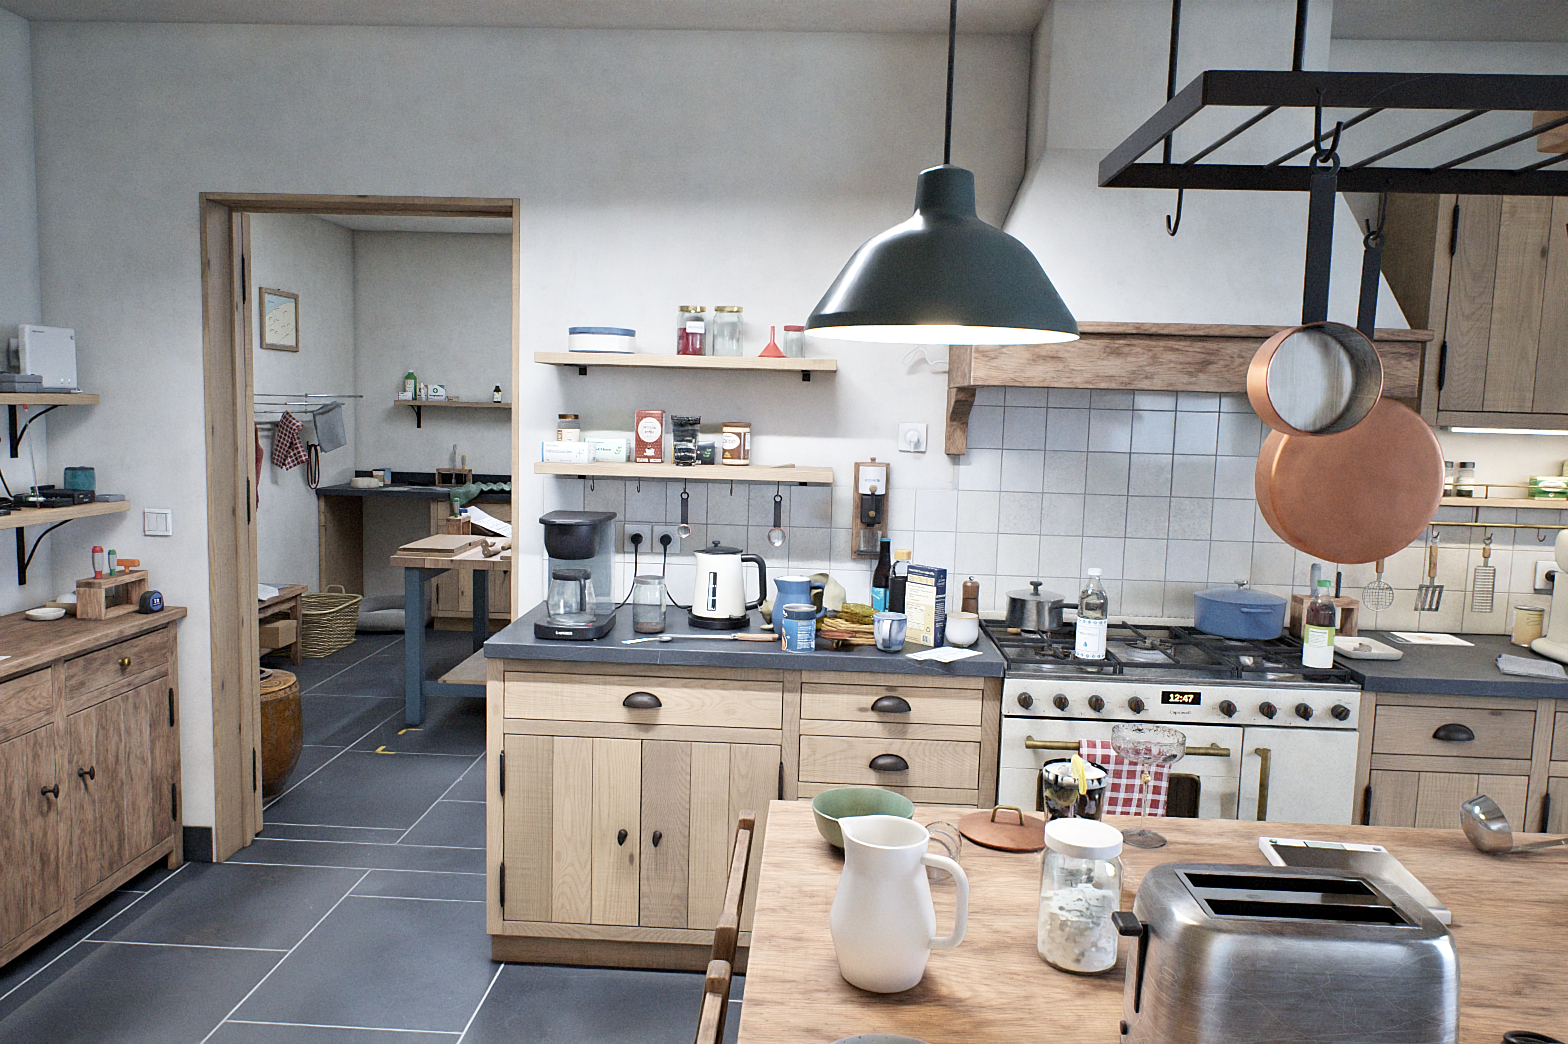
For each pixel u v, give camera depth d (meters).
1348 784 2.810
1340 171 1.355
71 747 3.044
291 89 3.362
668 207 3.348
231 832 3.675
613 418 3.422
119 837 3.269
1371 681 2.782
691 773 2.915
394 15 3.235
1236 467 3.342
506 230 7.388
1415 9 2.962
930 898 1.209
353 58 3.344
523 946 3.039
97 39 3.373
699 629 3.116
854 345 3.366
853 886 1.193
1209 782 2.825
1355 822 2.849
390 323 7.637
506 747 2.931
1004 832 1.616
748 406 3.399
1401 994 0.942
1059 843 1.243
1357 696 2.794
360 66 3.346
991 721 2.865
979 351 2.818
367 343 7.659
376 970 2.976
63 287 3.456
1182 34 2.906
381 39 3.335
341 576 7.471
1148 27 2.908
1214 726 2.813
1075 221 2.892
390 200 3.379
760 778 2.908
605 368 3.407
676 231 3.354
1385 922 0.973
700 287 3.368
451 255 7.570
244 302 3.643
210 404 3.470
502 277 7.570
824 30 3.260
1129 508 3.368
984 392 3.352
